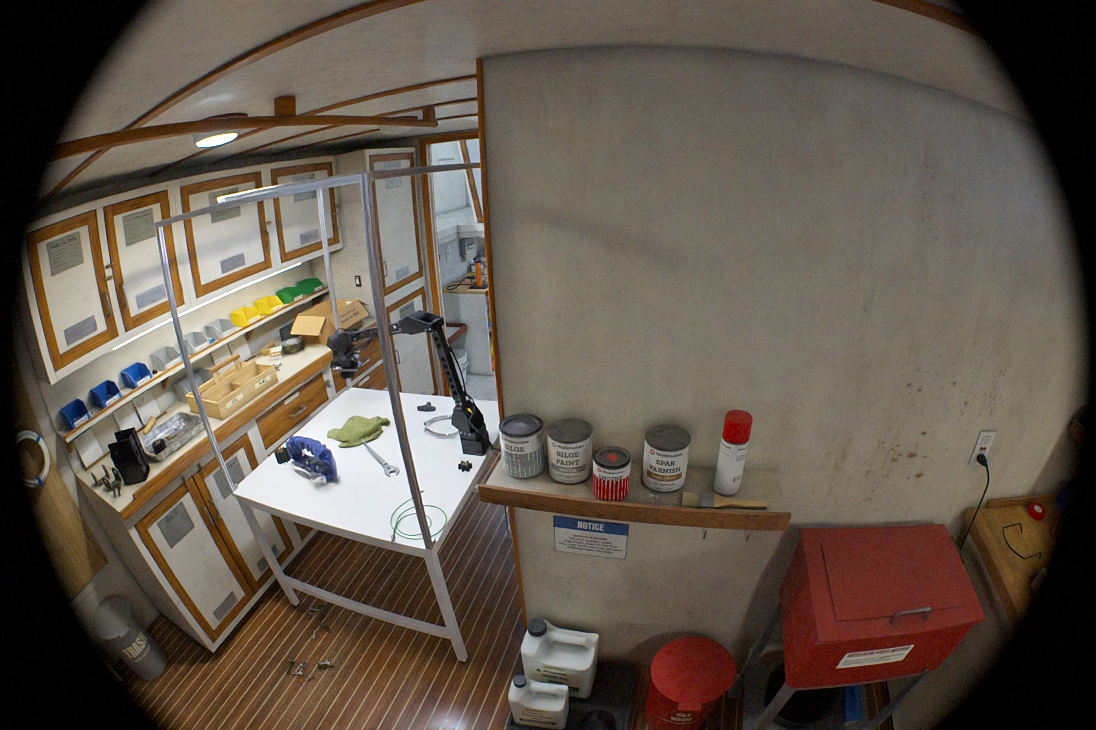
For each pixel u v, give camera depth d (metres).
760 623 1.358
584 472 1.136
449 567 2.164
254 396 1.894
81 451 1.252
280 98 0.920
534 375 1.190
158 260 1.451
